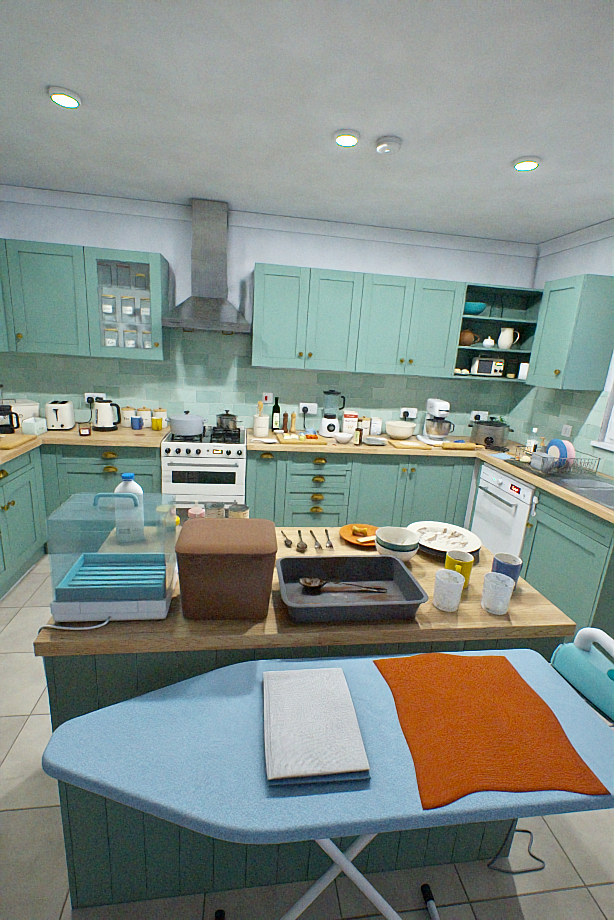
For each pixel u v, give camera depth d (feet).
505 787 2.434
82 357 10.826
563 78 4.749
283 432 11.307
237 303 11.002
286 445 10.121
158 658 3.410
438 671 3.299
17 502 8.624
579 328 9.008
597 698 3.101
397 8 3.940
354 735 2.621
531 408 11.795
